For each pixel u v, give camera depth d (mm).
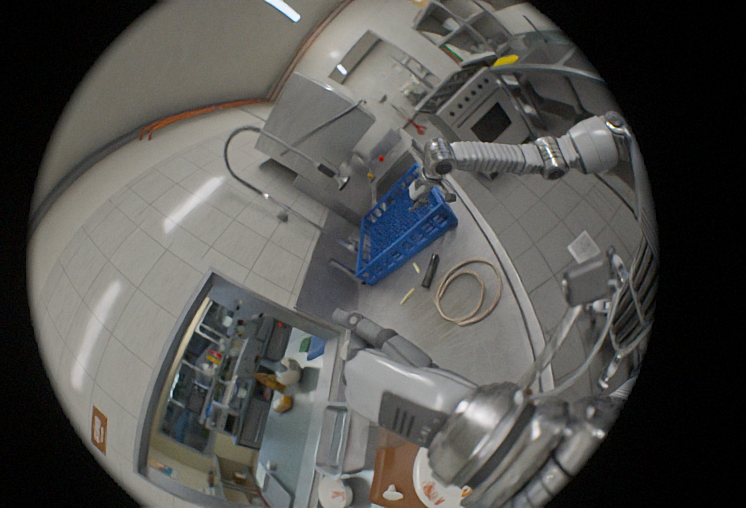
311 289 848
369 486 296
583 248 544
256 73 1416
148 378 311
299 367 979
